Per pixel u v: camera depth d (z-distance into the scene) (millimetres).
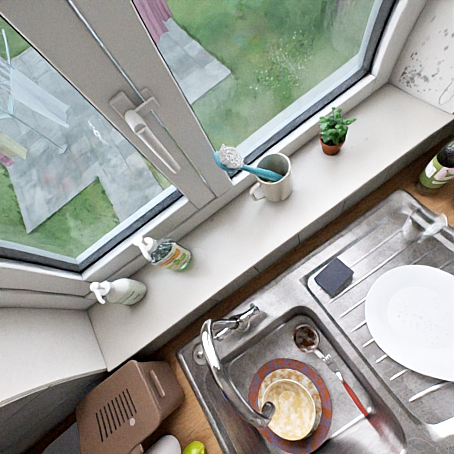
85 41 301
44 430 781
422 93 656
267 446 792
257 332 744
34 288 570
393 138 653
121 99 357
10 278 511
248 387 860
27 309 601
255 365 875
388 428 647
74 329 679
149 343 676
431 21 582
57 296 630
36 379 527
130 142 453
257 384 840
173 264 656
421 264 682
